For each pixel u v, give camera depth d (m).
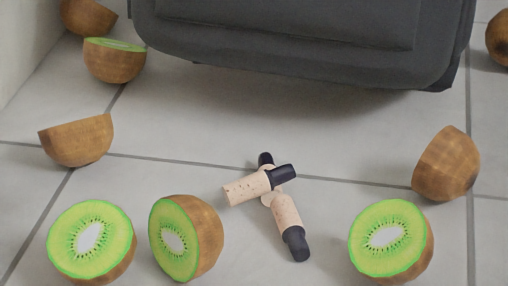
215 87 0.832
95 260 0.590
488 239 0.659
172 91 0.825
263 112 0.798
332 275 0.625
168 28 0.714
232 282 0.617
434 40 0.693
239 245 0.649
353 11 0.672
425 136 0.770
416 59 0.691
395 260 0.594
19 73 0.819
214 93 0.823
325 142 0.760
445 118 0.794
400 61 0.690
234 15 0.688
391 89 0.784
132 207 0.684
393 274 0.590
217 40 0.709
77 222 0.606
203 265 0.595
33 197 0.692
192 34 0.711
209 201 0.691
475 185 0.713
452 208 0.689
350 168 0.729
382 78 0.702
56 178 0.713
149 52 0.886
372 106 0.809
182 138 0.762
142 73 0.851
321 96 0.822
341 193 0.702
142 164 0.730
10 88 0.804
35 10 0.840
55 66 0.860
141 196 0.695
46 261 0.633
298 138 0.764
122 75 0.809
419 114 0.799
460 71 0.863
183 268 0.604
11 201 0.688
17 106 0.800
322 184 0.711
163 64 0.866
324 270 0.629
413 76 0.698
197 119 0.787
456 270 0.631
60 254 0.595
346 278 0.622
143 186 0.706
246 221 0.672
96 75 0.813
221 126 0.778
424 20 0.690
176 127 0.776
